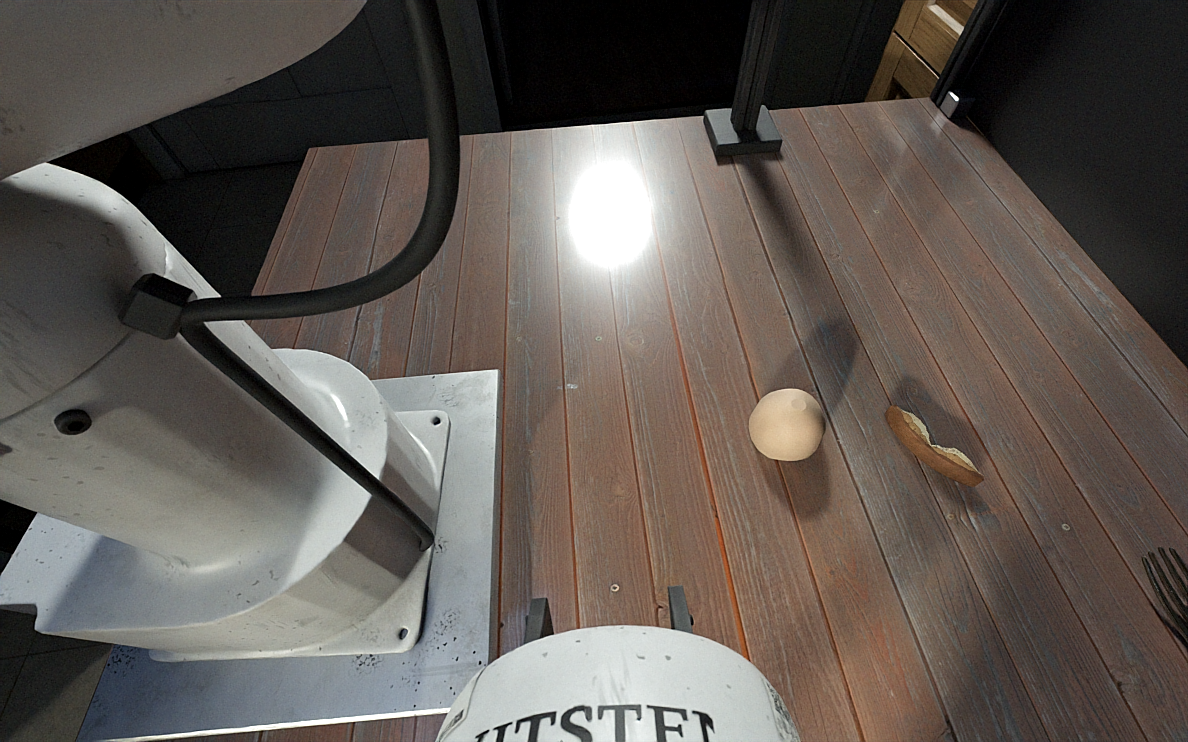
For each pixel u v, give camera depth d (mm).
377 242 421
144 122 113
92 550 197
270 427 175
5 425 114
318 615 214
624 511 289
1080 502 281
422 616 246
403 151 491
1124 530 272
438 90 85
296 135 1736
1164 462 292
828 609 257
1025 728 227
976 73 471
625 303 374
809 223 413
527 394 334
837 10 1629
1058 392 320
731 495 291
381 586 236
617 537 281
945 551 270
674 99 1953
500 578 271
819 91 1843
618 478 300
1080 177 383
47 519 205
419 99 1691
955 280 374
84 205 125
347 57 1570
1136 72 339
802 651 247
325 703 231
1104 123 362
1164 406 311
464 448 298
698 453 306
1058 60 392
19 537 757
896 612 255
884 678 240
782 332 354
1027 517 278
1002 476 291
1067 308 356
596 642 102
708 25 2278
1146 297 345
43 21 83
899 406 318
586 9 2416
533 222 427
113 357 124
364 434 220
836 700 236
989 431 307
